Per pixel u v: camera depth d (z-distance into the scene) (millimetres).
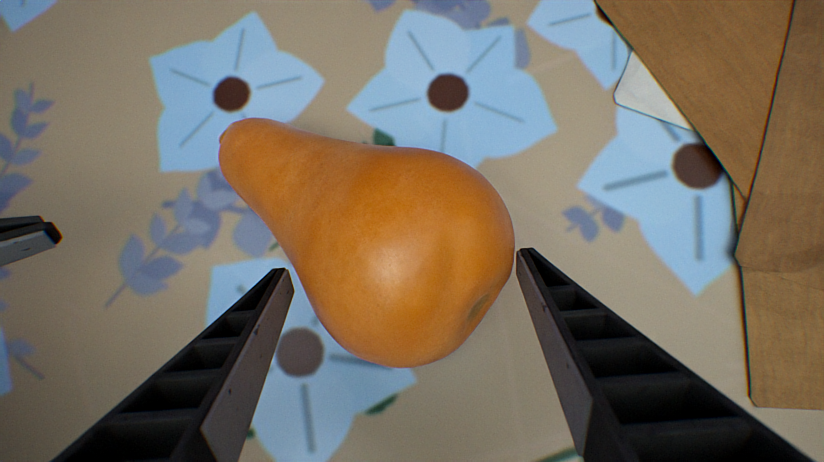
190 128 186
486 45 185
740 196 165
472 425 159
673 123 172
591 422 80
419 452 158
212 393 87
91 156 187
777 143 164
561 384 95
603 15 184
